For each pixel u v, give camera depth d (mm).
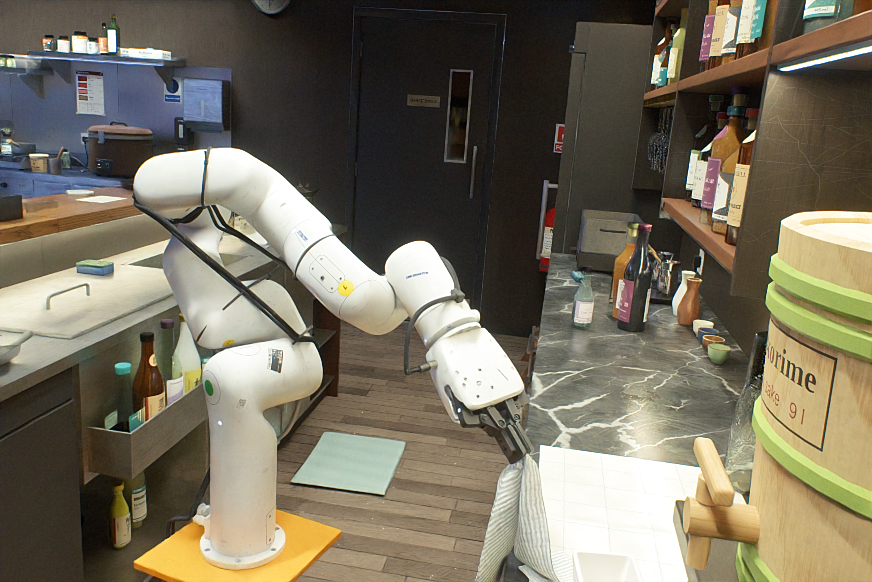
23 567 1536
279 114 5015
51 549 1621
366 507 2761
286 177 5105
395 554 2482
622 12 4488
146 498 2461
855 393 438
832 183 1098
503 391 907
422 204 4991
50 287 2069
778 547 509
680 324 2123
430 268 953
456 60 4742
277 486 2865
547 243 4721
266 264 2629
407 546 2533
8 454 1455
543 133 4730
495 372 915
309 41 4869
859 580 449
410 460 3156
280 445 3187
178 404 1891
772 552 517
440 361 905
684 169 2040
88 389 1693
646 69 2909
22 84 5307
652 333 2010
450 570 2417
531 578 893
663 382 1629
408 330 889
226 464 1026
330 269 932
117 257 2545
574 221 3091
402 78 4829
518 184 4830
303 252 954
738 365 1787
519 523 890
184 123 5053
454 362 899
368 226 5094
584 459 1227
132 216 2587
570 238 3109
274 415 2905
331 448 3172
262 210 1039
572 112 2997
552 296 2350
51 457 1586
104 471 1720
